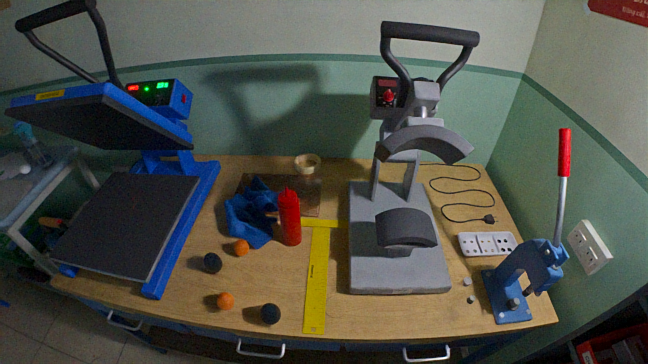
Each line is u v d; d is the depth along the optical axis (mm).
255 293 641
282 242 764
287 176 983
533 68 733
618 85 423
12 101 431
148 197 748
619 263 412
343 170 1008
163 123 620
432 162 1047
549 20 623
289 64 851
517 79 809
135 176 823
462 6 682
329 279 675
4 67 813
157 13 731
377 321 586
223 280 665
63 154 1022
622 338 347
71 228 639
